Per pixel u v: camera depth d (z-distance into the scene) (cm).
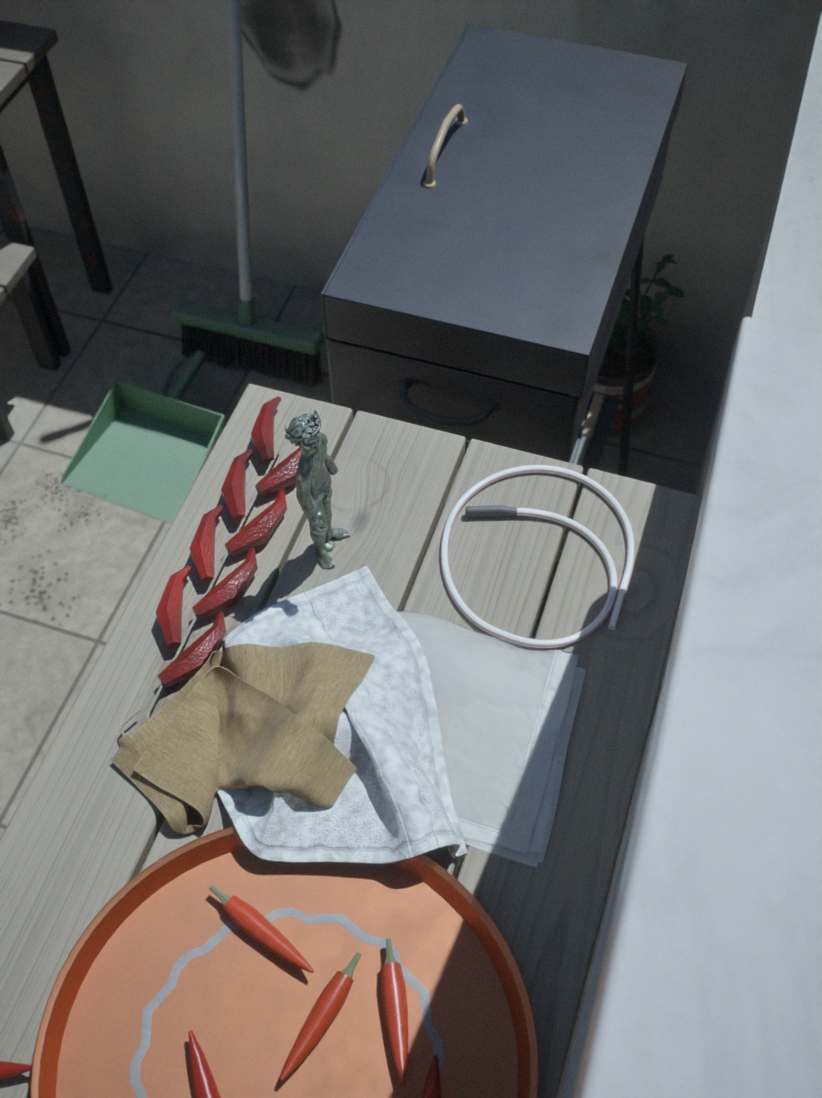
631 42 173.4
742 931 37.8
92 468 212.4
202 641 96.9
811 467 65.9
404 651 94.9
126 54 205.3
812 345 81.5
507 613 100.7
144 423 218.0
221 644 99.3
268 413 111.1
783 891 39.5
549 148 134.9
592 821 90.1
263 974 83.5
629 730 94.4
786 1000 35.7
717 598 53.8
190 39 198.4
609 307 124.8
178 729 93.0
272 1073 79.7
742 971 36.5
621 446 201.6
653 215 197.0
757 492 62.7
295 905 86.3
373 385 130.9
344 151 207.3
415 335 122.3
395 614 98.4
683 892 38.9
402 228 127.4
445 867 88.2
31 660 190.3
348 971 82.2
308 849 86.9
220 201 226.7
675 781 43.4
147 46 202.5
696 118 179.9
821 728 46.9
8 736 182.7
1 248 201.8
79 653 190.9
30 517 206.5
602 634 99.4
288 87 200.1
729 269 200.7
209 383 223.7
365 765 89.9
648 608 100.8
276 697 93.7
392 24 183.9
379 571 103.3
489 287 122.1
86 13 200.8
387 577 102.9
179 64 203.4
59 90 216.9
